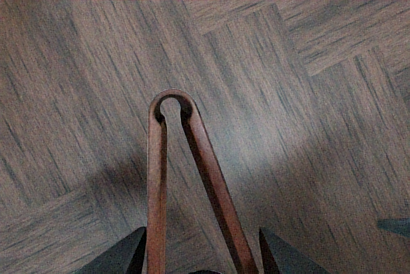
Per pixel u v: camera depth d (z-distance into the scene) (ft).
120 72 0.815
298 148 0.860
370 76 0.879
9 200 0.791
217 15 0.838
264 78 0.851
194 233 0.834
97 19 0.809
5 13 0.788
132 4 0.817
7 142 0.790
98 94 0.810
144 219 0.822
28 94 0.794
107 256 0.351
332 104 0.869
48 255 0.800
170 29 0.827
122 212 0.817
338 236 0.872
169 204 0.828
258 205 0.850
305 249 0.863
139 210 0.821
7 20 0.789
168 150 0.827
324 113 0.867
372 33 0.880
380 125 0.883
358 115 0.876
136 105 0.819
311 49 0.863
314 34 0.864
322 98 0.866
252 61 0.848
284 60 0.856
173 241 0.829
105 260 0.342
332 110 0.869
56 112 0.801
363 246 0.879
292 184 0.859
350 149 0.875
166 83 0.826
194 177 0.834
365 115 0.878
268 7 0.851
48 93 0.799
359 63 0.876
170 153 0.828
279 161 0.856
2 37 0.788
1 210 0.789
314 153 0.865
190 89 0.832
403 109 0.889
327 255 0.869
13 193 0.791
